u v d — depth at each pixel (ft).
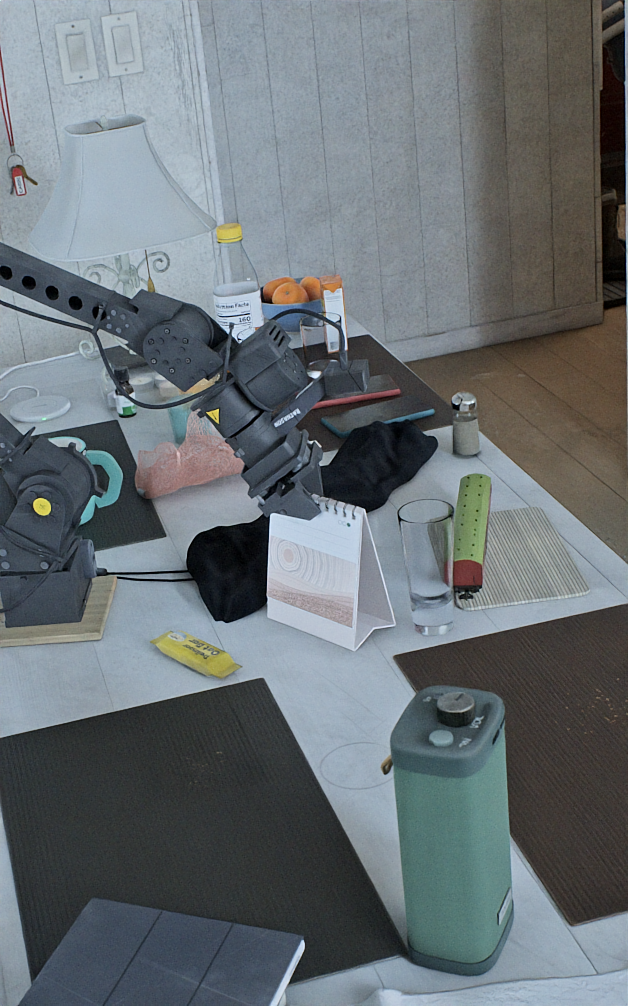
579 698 4.816
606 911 3.907
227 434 5.184
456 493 6.344
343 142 14.097
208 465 6.739
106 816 4.569
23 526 5.511
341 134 14.062
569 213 14.871
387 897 4.078
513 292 15.088
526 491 6.273
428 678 5.041
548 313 15.231
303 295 8.363
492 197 14.632
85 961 3.802
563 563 5.635
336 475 6.400
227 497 6.612
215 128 13.788
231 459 6.760
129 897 4.207
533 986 3.699
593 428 13.000
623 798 4.322
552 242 14.967
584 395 13.710
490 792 3.586
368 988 3.777
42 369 8.553
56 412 7.787
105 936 3.877
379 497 6.278
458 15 13.848
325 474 6.384
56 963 3.809
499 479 6.415
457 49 13.973
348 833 4.352
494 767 3.597
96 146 7.689
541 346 15.026
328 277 8.060
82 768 4.821
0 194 9.732
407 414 7.103
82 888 4.271
